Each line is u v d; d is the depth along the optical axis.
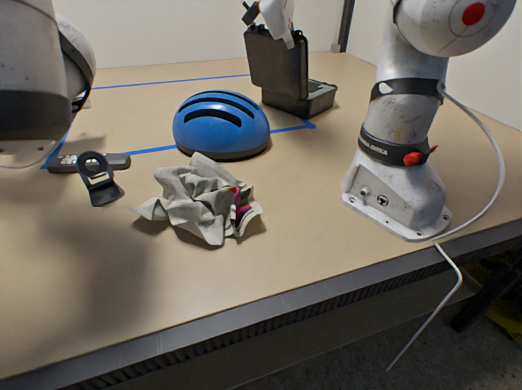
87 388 0.339
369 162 0.508
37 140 0.238
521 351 1.078
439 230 0.495
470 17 0.288
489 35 0.304
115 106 0.922
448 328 1.142
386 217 0.519
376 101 0.460
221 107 0.629
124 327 0.367
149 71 1.220
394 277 0.436
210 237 0.472
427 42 0.324
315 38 1.470
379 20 1.255
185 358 0.377
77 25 1.126
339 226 0.513
